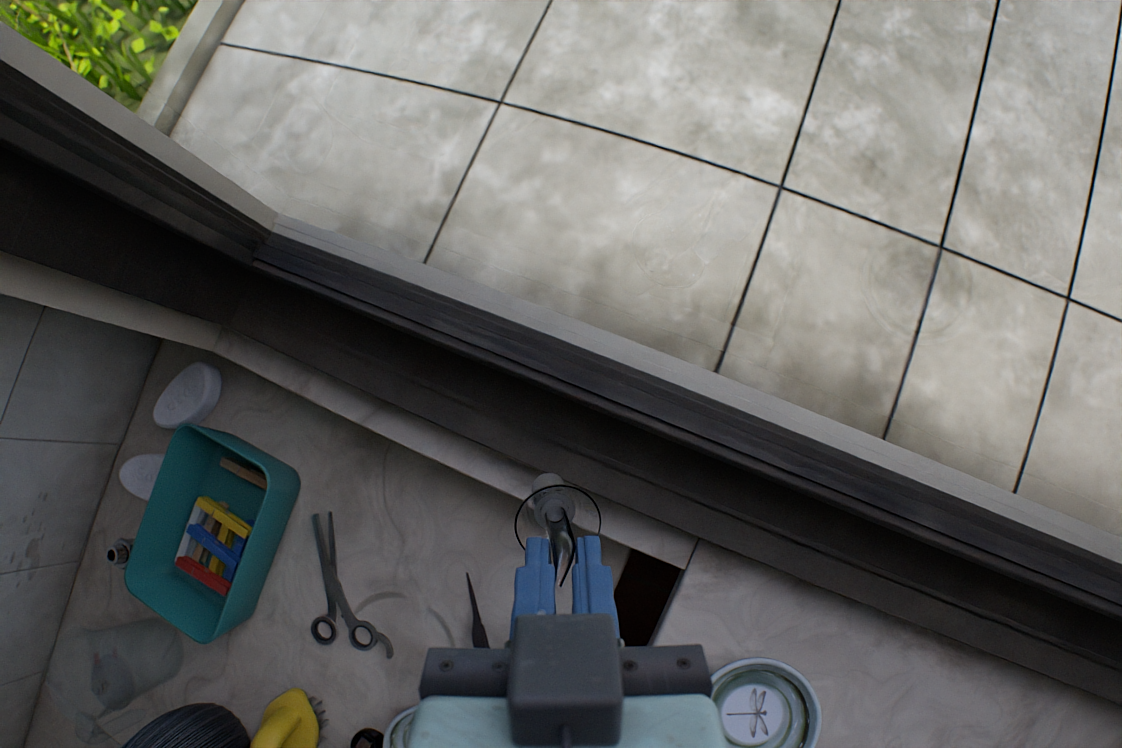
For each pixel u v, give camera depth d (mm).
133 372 601
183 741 467
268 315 471
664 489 399
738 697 390
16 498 504
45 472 529
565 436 417
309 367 501
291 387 502
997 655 338
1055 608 334
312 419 576
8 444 480
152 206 312
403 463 552
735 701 390
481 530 529
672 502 397
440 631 522
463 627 518
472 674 178
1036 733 350
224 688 553
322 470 566
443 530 535
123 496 610
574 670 153
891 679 378
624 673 175
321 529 547
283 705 502
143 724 566
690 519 393
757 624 404
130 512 605
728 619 408
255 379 596
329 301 445
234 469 566
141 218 358
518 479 453
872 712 377
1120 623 323
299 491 568
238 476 564
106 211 331
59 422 528
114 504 611
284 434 580
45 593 569
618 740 148
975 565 350
